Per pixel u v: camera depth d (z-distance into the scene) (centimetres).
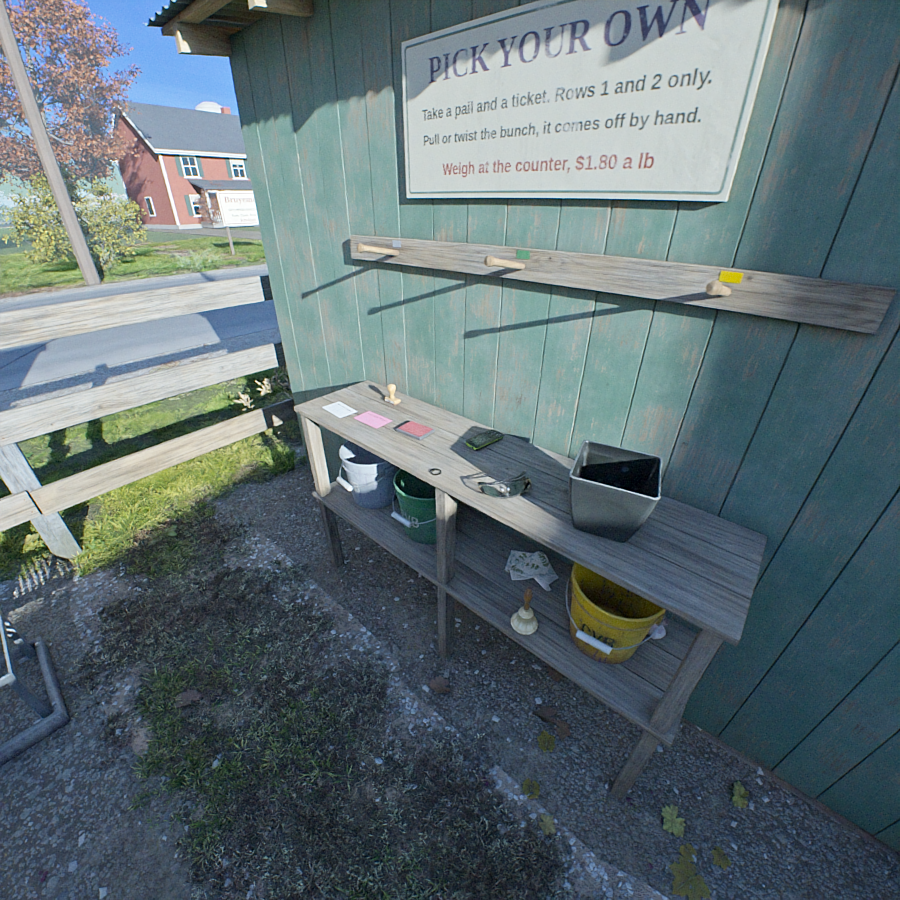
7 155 1841.1
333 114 134.9
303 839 111.1
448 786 123.4
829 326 73.9
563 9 81.3
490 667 157.2
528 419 132.2
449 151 111.4
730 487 101.1
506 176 103.9
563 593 134.2
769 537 97.5
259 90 154.4
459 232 121.5
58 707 133.5
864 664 93.4
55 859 104.4
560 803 119.8
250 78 155.1
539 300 113.4
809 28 61.7
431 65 104.6
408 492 161.1
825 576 92.3
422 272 137.1
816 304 73.9
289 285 194.4
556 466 123.2
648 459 98.8
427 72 106.1
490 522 164.0
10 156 1816.0
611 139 85.6
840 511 85.6
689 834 112.6
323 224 160.7
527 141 97.0
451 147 110.5
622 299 98.9
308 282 182.9
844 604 91.7
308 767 126.5
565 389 119.0
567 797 121.1
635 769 109.5
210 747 130.7
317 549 210.3
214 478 262.0
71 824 111.4
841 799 110.0
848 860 105.6
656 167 82.4
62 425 178.6
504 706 144.6
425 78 107.2
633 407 107.7
